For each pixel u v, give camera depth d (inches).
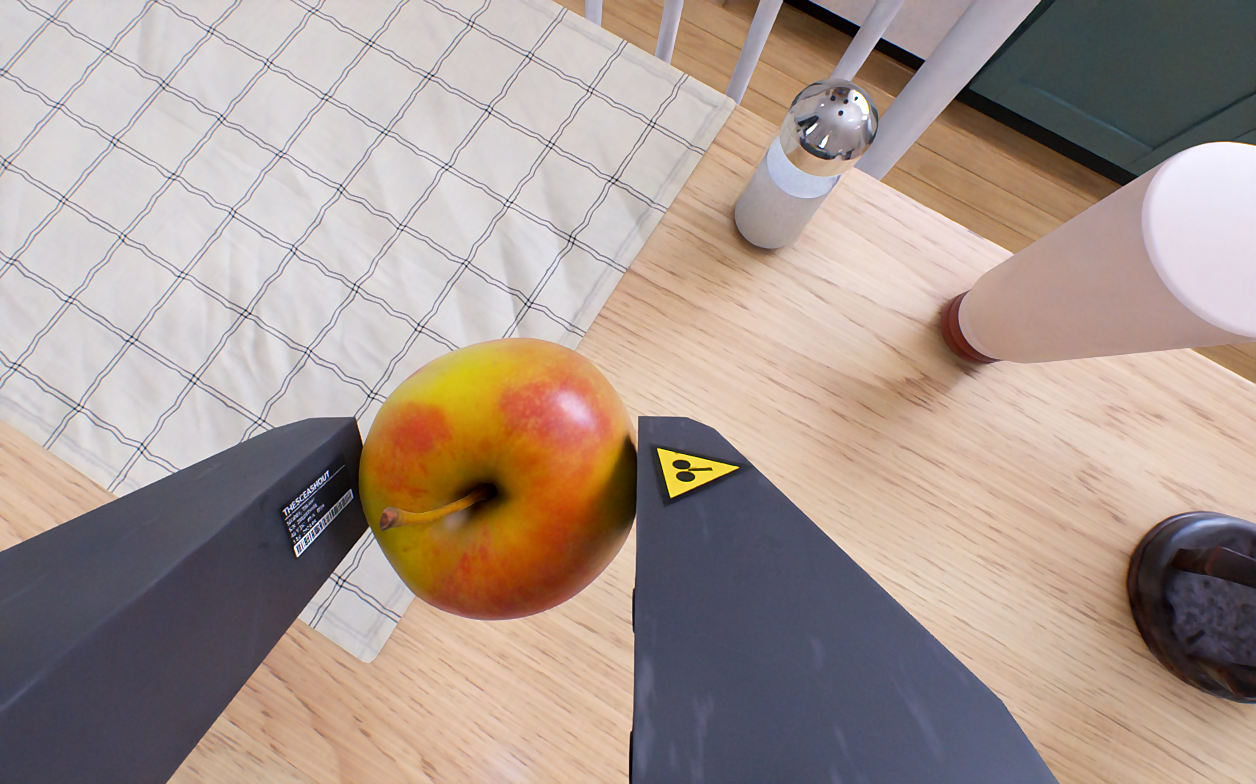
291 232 9.81
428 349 9.46
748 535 2.55
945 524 9.10
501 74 10.47
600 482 3.48
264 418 9.20
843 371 9.55
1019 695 8.64
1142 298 5.69
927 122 12.39
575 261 9.80
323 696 8.46
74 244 9.70
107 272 9.61
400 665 8.56
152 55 10.42
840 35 44.93
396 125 10.24
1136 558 8.96
